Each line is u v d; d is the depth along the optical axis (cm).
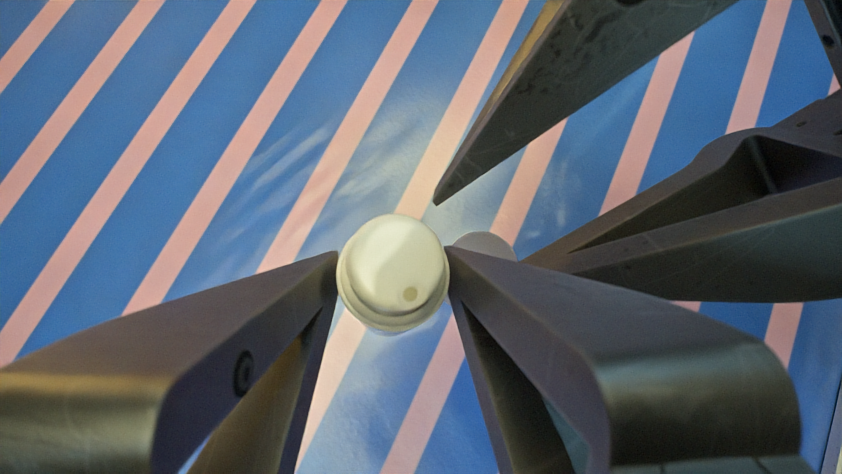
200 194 29.5
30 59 31.8
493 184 30.0
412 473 25.5
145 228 28.8
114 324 6.1
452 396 26.6
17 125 30.5
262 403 8.5
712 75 32.4
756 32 33.4
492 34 32.9
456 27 33.0
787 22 33.7
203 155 30.2
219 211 29.2
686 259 9.3
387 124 31.0
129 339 5.6
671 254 9.3
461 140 30.8
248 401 8.5
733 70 32.6
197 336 5.7
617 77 8.0
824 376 27.3
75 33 32.4
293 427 8.3
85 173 29.7
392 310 8.8
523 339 6.5
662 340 5.0
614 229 11.2
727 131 31.3
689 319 5.6
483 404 9.2
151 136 30.4
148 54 32.0
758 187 12.0
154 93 31.3
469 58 32.4
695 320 5.5
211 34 32.5
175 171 29.8
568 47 8.0
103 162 29.9
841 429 25.7
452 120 31.1
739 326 27.9
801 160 10.3
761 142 11.5
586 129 31.1
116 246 28.5
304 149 30.4
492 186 30.0
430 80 31.9
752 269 8.9
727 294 9.3
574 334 5.4
